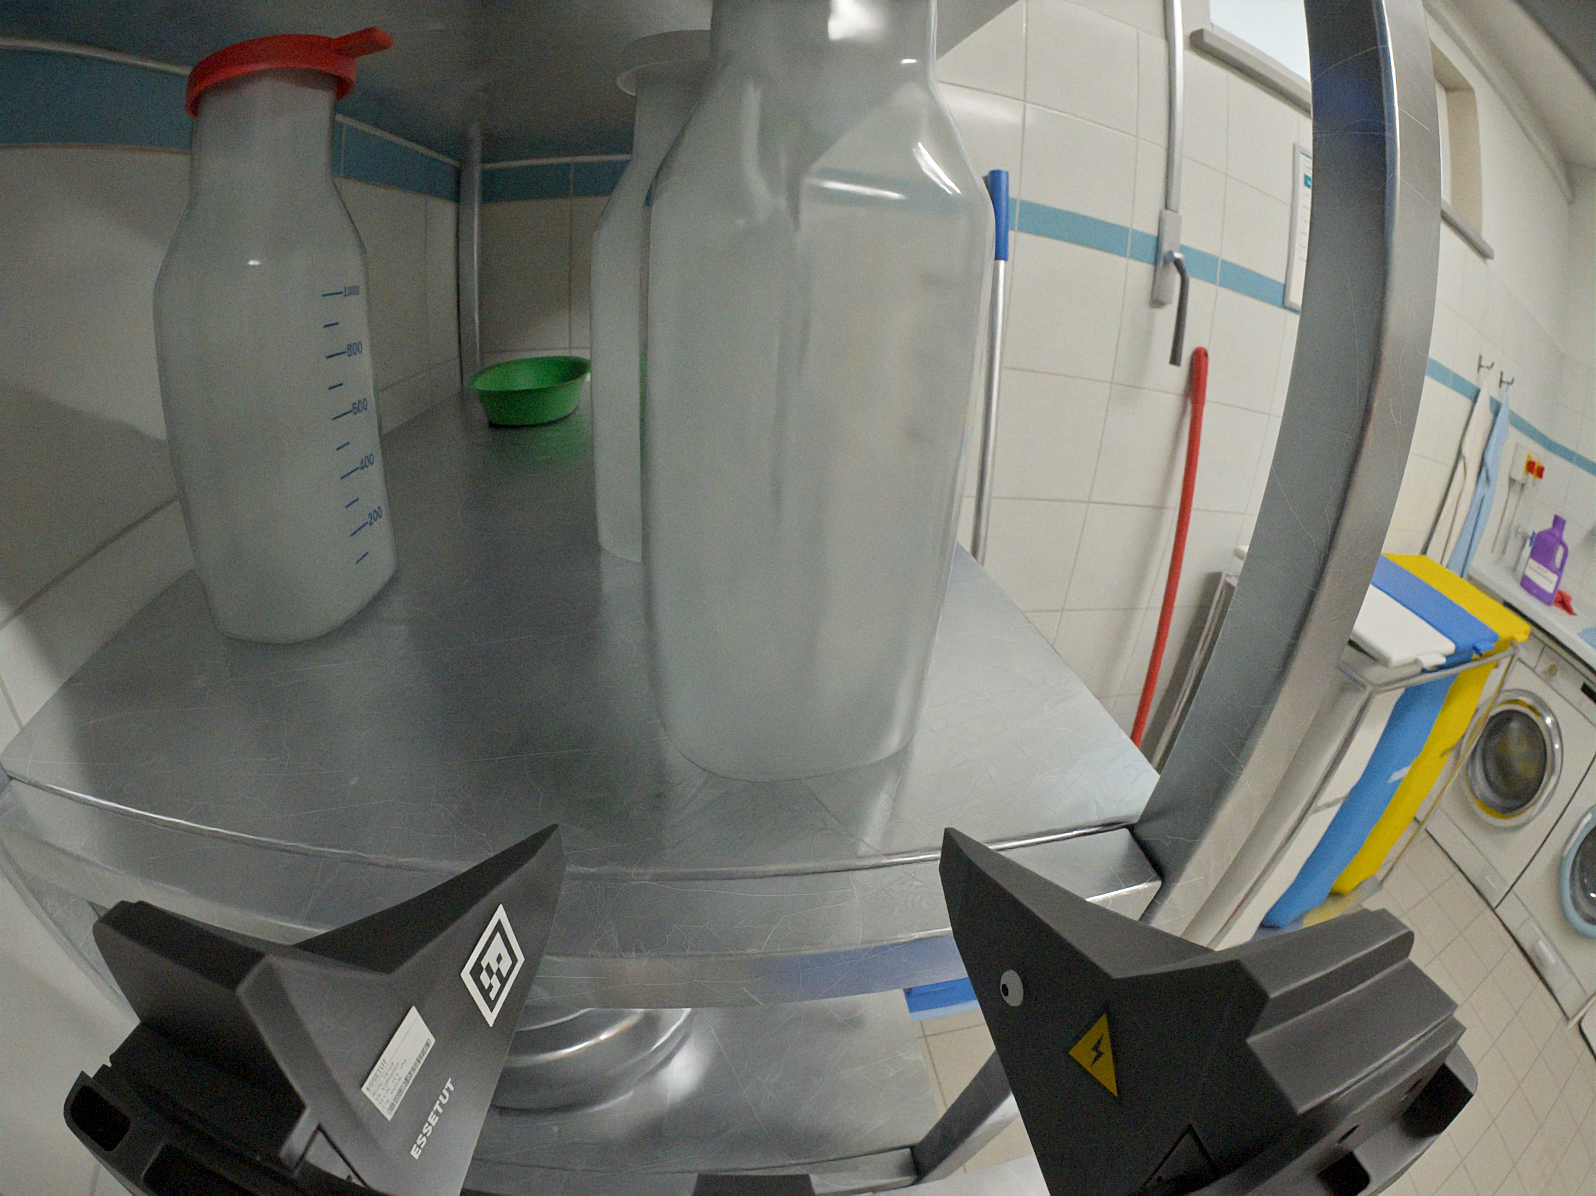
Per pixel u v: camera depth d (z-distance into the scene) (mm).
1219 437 964
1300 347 101
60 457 161
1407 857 1327
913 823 165
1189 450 925
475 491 388
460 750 178
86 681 167
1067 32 645
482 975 78
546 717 196
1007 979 83
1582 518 997
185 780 141
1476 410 977
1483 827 1134
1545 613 960
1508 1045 565
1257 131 713
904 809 170
